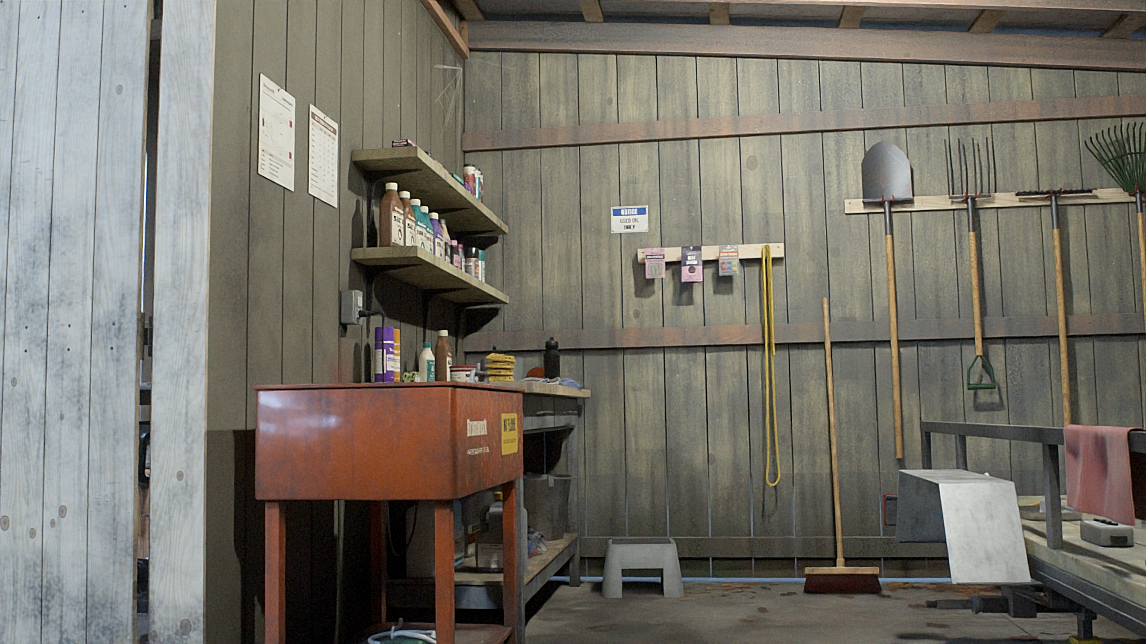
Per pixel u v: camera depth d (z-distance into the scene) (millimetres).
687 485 4369
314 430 2188
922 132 4336
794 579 4334
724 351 4394
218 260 2290
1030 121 4265
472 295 4164
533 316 4547
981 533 2088
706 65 4518
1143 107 4156
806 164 4406
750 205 4431
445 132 4343
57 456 2285
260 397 2215
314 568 2785
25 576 2275
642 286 4478
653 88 4549
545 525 4001
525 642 3233
